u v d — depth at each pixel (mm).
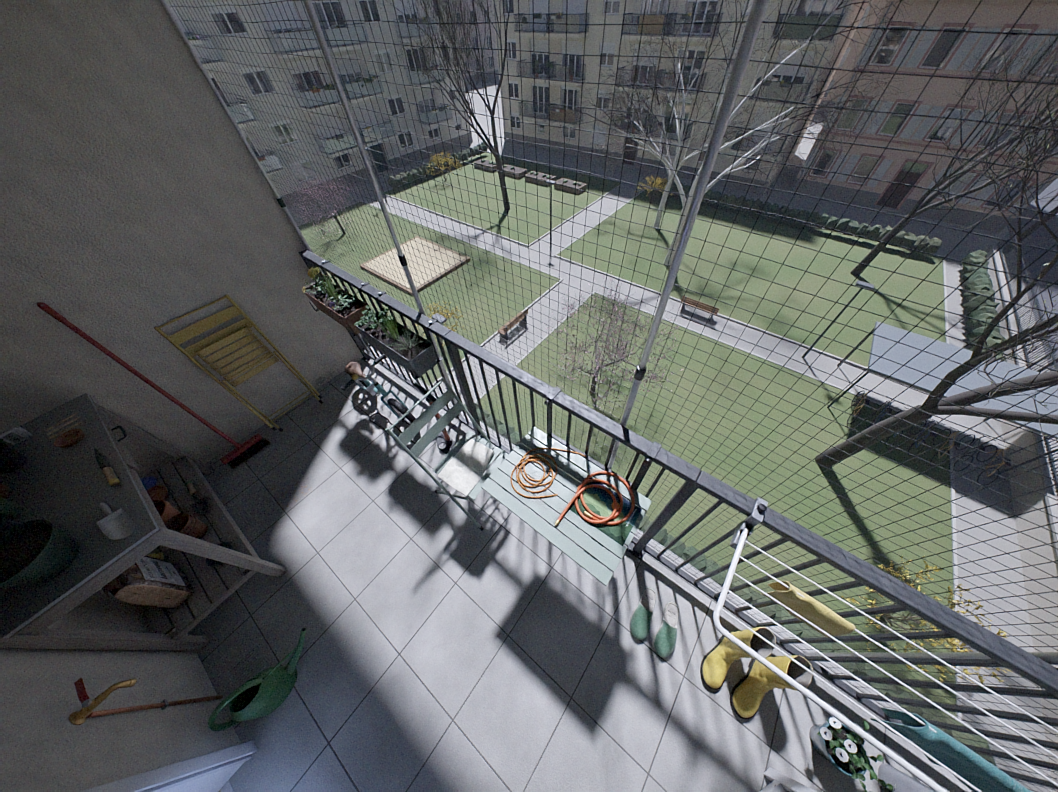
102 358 1749
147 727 1240
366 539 2031
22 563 1092
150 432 2054
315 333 2597
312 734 1495
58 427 1572
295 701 1567
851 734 1355
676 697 1546
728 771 1395
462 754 1445
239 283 2072
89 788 984
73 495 1352
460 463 1840
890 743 1433
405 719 1520
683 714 1509
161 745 1227
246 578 1727
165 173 1635
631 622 1707
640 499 1389
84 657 1265
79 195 1467
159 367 1949
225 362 2127
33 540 1139
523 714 1522
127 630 1494
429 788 1385
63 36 1274
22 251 1416
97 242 1565
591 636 1701
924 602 897
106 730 1133
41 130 1326
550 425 1533
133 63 1424
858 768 1310
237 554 1627
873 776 1232
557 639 1696
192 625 1599
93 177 1475
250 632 1743
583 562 1242
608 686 1576
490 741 1469
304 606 1813
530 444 1569
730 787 1366
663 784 1376
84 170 1448
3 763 892
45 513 1306
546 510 1369
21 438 1523
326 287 1983
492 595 1827
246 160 1844
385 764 1431
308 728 1507
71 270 1542
